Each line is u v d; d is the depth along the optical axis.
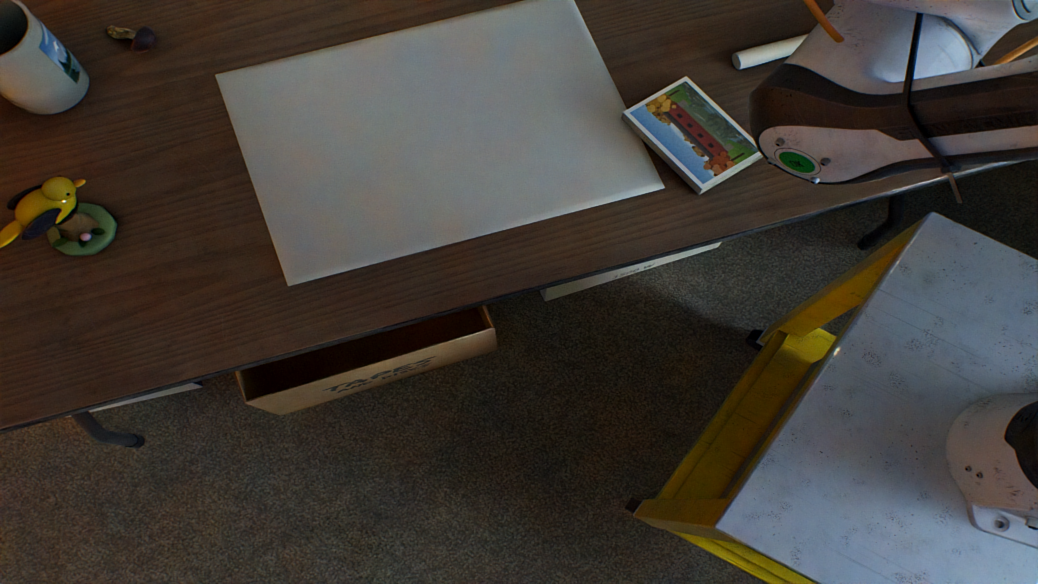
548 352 1.683
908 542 0.872
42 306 0.945
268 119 1.007
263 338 0.936
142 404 1.655
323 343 0.936
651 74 1.024
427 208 0.977
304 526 1.593
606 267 0.959
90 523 1.594
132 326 0.939
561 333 1.694
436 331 1.690
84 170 0.989
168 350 0.932
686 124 0.986
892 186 0.985
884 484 0.888
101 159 0.993
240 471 1.621
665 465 1.624
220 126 1.004
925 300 0.942
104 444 1.635
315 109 1.010
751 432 1.424
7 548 1.582
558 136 1.001
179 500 1.607
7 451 1.630
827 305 1.275
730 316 1.704
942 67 0.544
